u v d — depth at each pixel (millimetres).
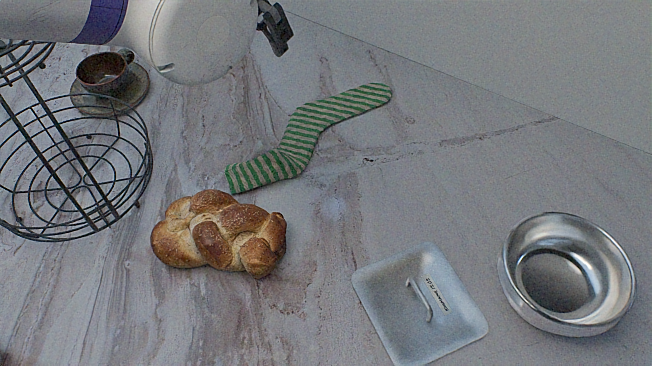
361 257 819
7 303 780
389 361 723
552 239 781
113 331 752
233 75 1072
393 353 723
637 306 766
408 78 1061
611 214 861
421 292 746
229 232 781
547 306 729
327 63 1090
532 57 928
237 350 734
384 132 974
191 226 800
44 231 846
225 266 768
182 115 1006
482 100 1021
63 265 816
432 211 869
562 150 944
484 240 835
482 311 764
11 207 883
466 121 989
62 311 771
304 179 911
